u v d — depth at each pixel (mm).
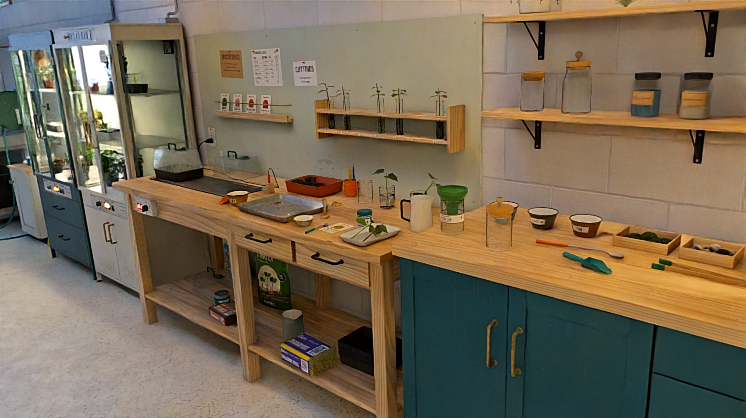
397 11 2475
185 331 3392
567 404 1625
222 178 3287
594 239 1879
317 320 3020
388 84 2581
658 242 1751
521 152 2237
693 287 1495
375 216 2441
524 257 1746
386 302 2094
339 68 2758
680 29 1783
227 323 2982
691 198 1871
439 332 1885
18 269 4497
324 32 2770
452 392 1907
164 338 3318
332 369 2554
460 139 2356
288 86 3030
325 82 2842
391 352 2163
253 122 3299
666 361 1409
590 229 1877
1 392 2840
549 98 2113
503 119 2256
